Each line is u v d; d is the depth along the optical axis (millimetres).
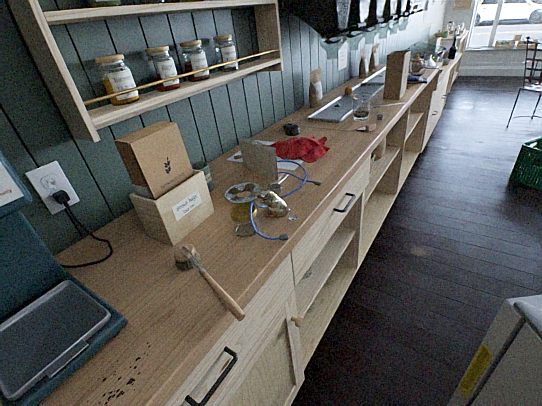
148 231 718
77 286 547
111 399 412
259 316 692
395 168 2051
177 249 621
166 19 811
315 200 791
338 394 1186
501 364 552
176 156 675
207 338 486
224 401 644
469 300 1479
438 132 3346
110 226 799
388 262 1760
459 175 2504
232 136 1162
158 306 545
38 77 602
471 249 1770
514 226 1896
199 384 548
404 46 3144
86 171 729
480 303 1457
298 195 822
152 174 627
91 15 570
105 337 469
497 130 3213
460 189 2324
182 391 508
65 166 686
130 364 454
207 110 1019
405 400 1140
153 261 655
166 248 689
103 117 637
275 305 754
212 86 996
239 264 616
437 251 1789
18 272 519
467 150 2884
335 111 1447
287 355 942
